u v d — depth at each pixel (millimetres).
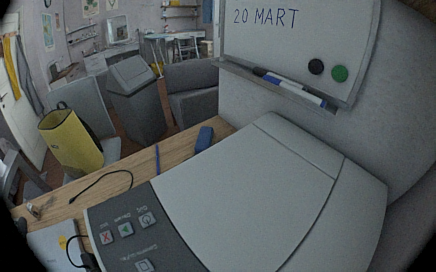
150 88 1129
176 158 377
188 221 131
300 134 264
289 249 100
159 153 384
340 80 184
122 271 55
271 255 97
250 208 149
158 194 155
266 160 213
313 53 212
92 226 87
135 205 134
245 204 154
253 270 83
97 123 666
